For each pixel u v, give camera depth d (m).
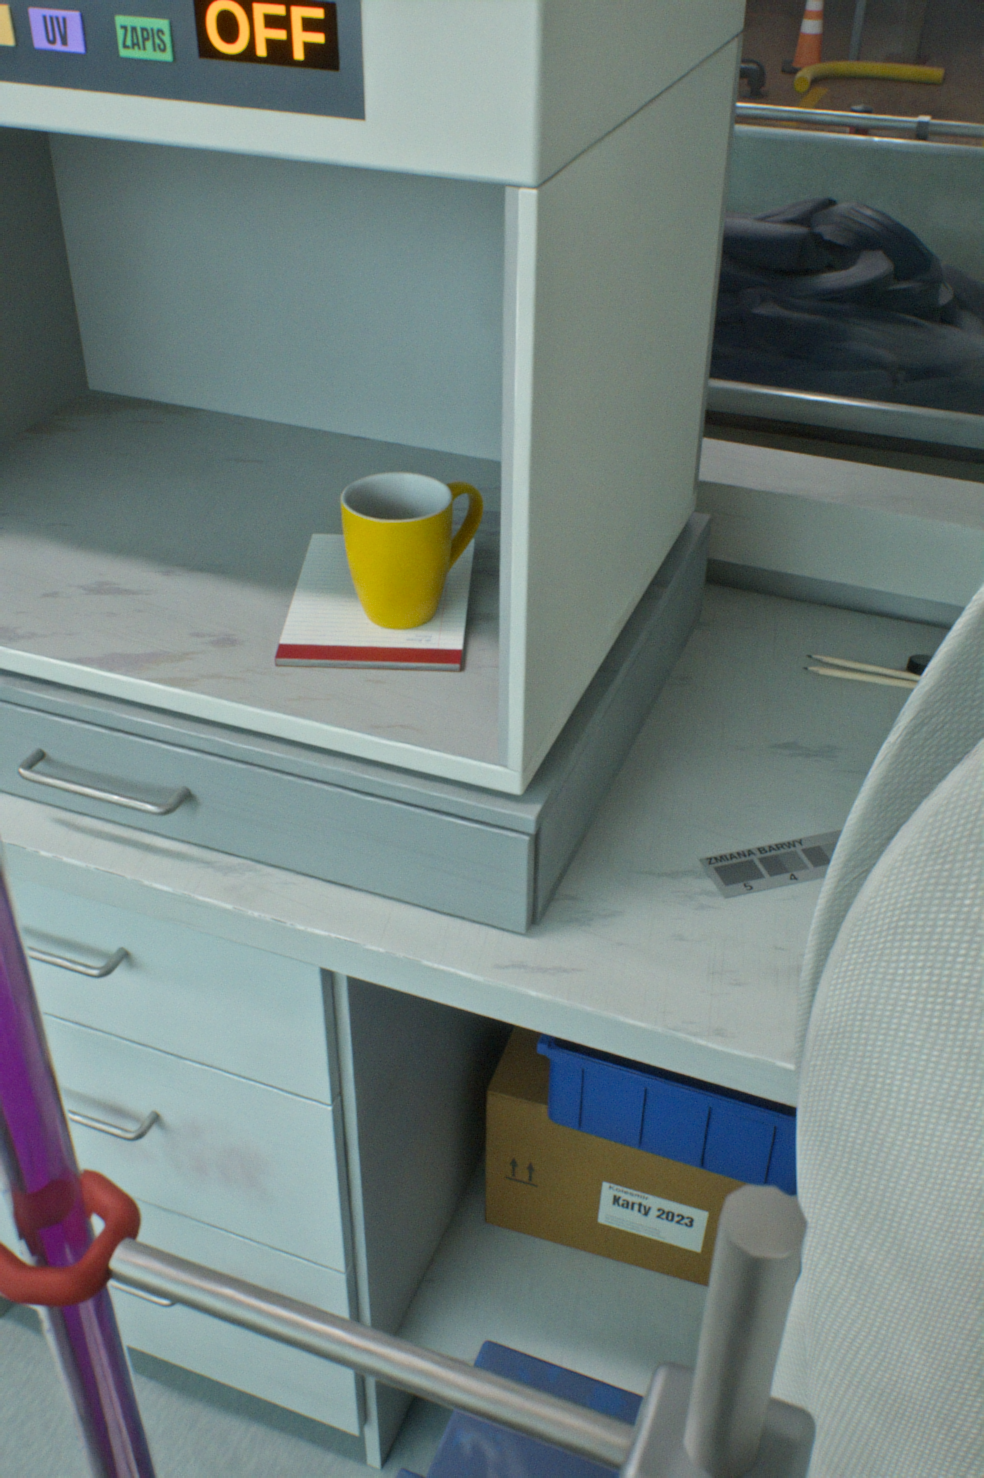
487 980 1.096
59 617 1.222
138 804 1.161
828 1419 0.719
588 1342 1.622
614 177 0.944
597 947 1.125
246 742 1.135
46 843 1.219
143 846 1.217
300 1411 1.649
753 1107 1.438
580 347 0.957
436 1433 1.737
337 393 1.501
